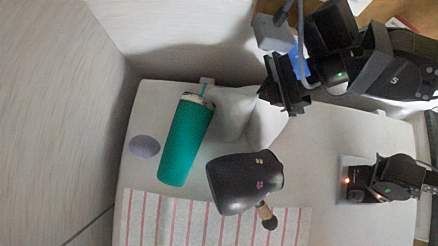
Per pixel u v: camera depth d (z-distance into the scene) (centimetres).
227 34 33.9
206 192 37.6
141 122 40.8
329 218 36.9
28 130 17.6
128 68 47.4
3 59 11.7
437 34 16.5
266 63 25.8
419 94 11.1
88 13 25.6
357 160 39.5
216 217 35.9
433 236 31.0
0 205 11.8
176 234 34.3
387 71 12.1
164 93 43.1
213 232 34.9
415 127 50.4
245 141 41.0
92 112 34.3
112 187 44.8
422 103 41.5
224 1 25.5
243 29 31.9
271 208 36.9
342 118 44.2
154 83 43.7
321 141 42.0
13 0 10.3
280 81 24.1
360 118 44.6
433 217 33.6
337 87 47.4
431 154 40.5
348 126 43.7
